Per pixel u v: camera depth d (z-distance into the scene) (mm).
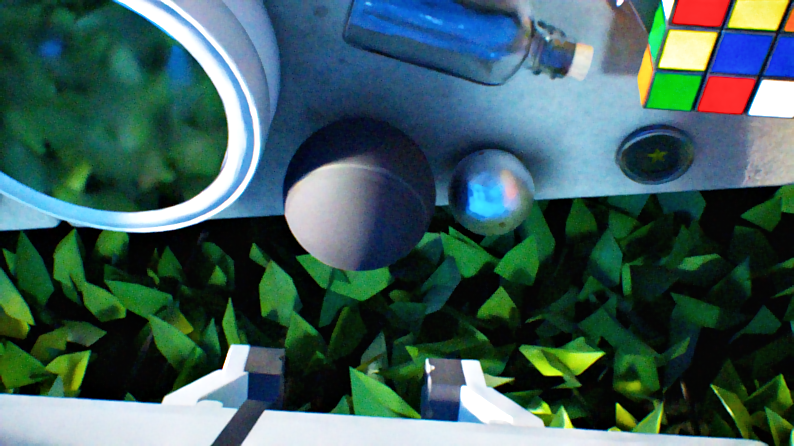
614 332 618
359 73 395
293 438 171
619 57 375
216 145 358
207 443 167
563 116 403
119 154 368
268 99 355
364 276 706
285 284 766
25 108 352
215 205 387
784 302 761
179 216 395
